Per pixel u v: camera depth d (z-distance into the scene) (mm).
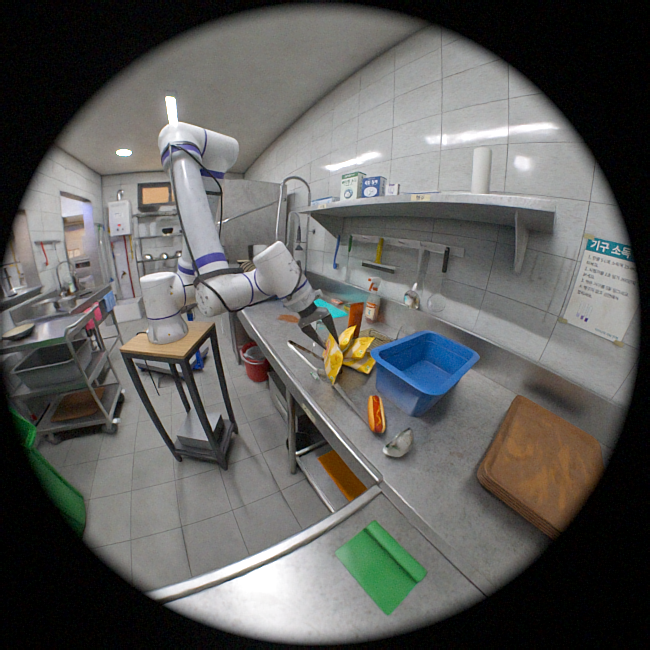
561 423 384
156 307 707
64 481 507
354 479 878
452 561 195
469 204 458
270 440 1317
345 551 234
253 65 791
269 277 541
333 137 1217
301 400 611
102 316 1606
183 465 1015
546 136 333
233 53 663
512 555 171
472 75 419
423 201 567
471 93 461
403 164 856
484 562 178
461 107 520
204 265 478
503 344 650
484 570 166
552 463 288
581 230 346
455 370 703
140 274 3011
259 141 2039
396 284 1082
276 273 530
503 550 185
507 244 575
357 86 895
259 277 566
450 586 159
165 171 450
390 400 596
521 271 552
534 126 349
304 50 689
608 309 313
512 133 418
